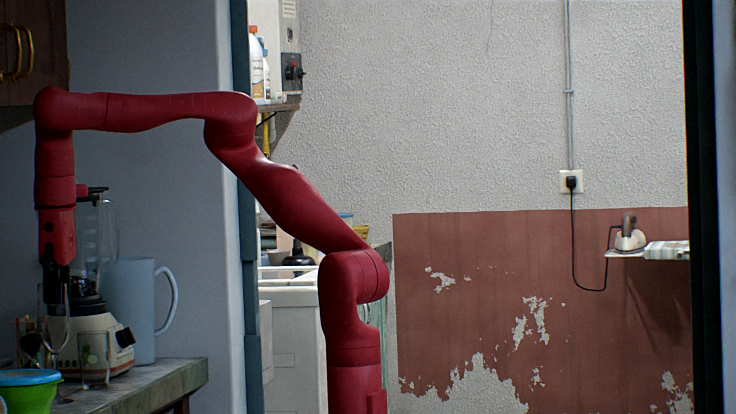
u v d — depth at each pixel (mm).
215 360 4324
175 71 4300
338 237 3536
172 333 4339
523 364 7582
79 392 3871
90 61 4336
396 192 7636
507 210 7558
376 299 3489
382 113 7627
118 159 4338
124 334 4055
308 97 7679
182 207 4317
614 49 7442
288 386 5783
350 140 7658
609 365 7519
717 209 4197
